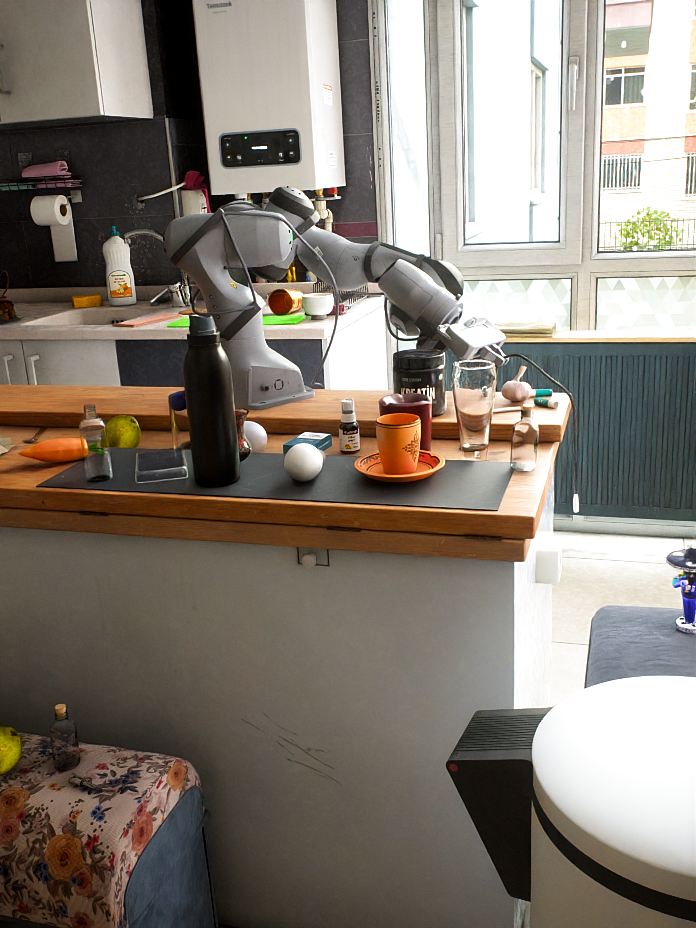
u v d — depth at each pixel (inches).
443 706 55.09
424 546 51.02
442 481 54.63
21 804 52.93
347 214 127.44
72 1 105.20
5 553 61.35
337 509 51.89
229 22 112.47
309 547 53.22
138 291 127.33
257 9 111.03
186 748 61.98
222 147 117.51
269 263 72.89
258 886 63.94
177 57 121.71
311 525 52.75
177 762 56.50
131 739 63.18
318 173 115.32
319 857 61.52
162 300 122.39
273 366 75.16
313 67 111.76
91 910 50.06
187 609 58.40
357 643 55.49
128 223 125.46
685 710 40.64
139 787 53.60
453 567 52.08
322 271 83.77
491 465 57.00
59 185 123.13
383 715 56.54
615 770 37.00
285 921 64.21
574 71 111.34
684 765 36.94
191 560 57.15
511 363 120.38
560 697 91.73
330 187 122.24
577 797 35.86
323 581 54.85
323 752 58.74
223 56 113.95
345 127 123.88
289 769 59.97
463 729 55.18
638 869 33.02
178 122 122.15
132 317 120.00
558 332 120.30
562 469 122.96
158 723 62.02
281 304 108.76
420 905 60.27
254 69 113.34
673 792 35.49
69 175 122.11
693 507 119.22
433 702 55.21
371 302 113.31
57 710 54.59
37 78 109.32
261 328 74.75
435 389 68.19
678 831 33.59
